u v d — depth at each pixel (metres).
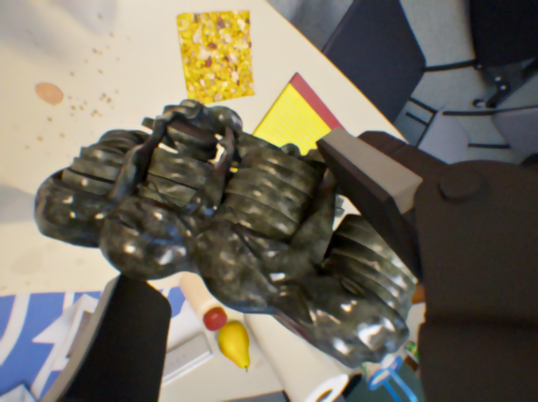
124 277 0.081
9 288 0.368
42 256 0.366
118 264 0.071
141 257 0.070
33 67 0.282
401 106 1.002
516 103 2.308
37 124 0.301
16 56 0.277
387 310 0.057
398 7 0.803
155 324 0.081
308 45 0.414
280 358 0.512
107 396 0.057
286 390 0.491
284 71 0.416
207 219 0.076
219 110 0.128
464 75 1.832
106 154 0.087
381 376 1.130
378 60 0.857
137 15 0.299
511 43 0.763
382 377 1.127
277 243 0.066
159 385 0.069
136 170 0.082
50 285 0.389
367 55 0.829
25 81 0.284
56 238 0.078
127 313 0.074
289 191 0.074
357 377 3.544
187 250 0.075
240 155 0.104
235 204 0.073
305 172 0.078
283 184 0.073
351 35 0.771
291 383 0.478
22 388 0.439
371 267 0.067
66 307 0.416
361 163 0.052
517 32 0.740
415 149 0.052
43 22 0.274
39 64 0.283
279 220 0.070
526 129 1.043
